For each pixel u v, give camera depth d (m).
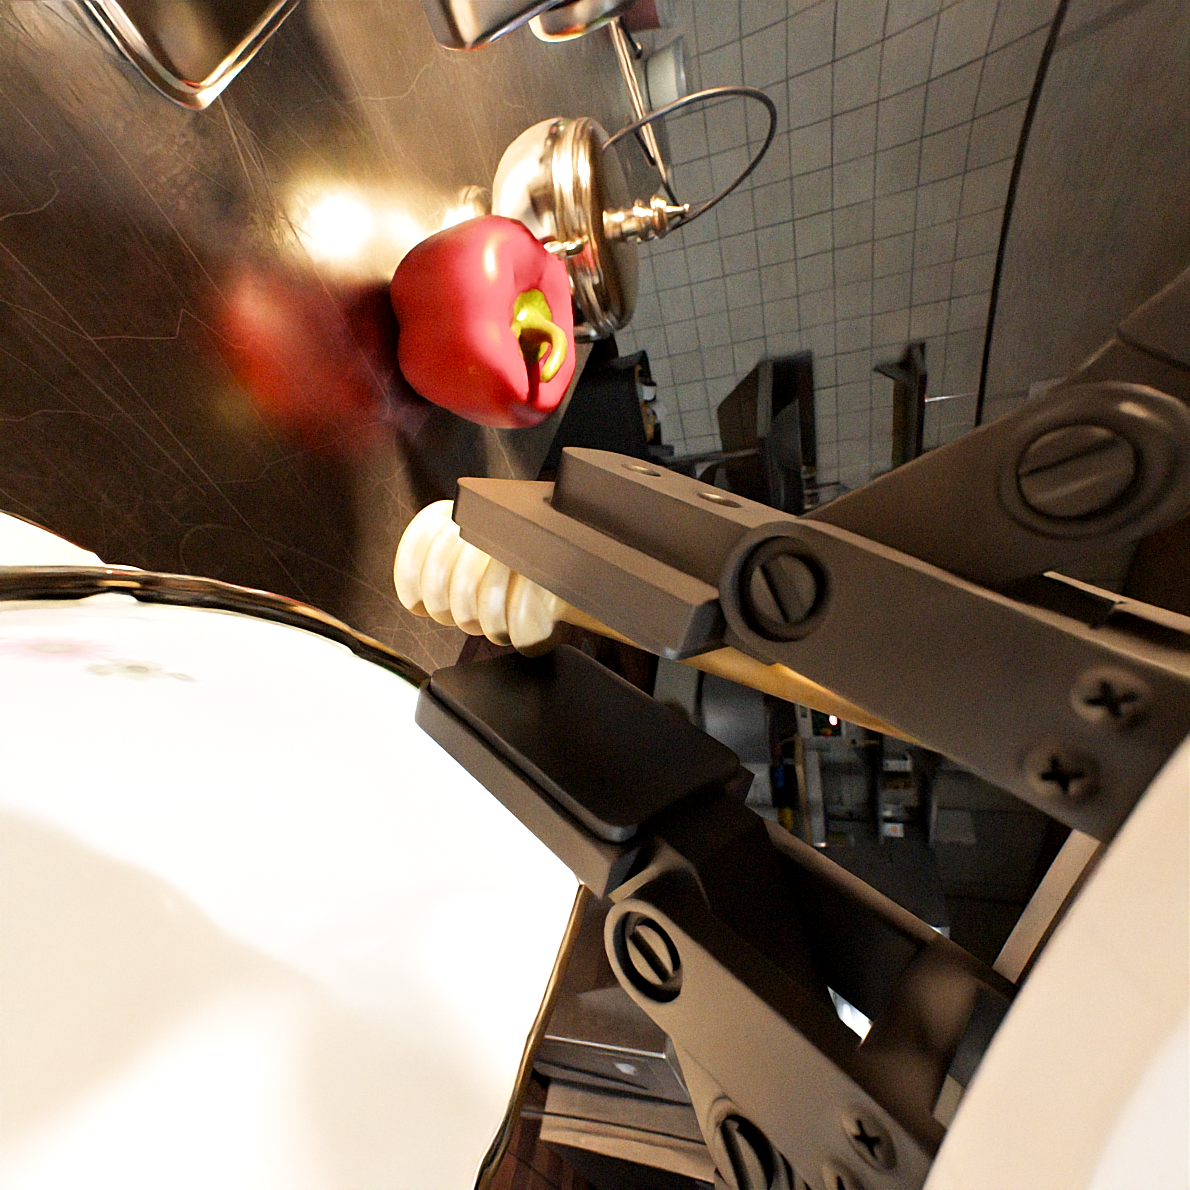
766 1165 0.070
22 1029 0.127
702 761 0.091
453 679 0.095
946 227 2.805
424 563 0.104
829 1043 0.061
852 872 5.512
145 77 0.197
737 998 0.066
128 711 0.119
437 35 0.131
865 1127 0.058
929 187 2.728
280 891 0.146
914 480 0.056
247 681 0.115
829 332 3.162
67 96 0.179
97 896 0.134
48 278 0.167
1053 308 2.936
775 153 2.743
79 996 0.132
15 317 0.160
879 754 4.728
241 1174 0.127
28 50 0.175
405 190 0.315
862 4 2.449
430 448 0.318
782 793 5.514
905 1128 0.057
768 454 2.865
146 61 0.196
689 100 0.409
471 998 0.142
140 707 0.119
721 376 3.404
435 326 0.269
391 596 0.281
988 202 2.731
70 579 0.064
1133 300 2.883
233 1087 0.134
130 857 0.136
